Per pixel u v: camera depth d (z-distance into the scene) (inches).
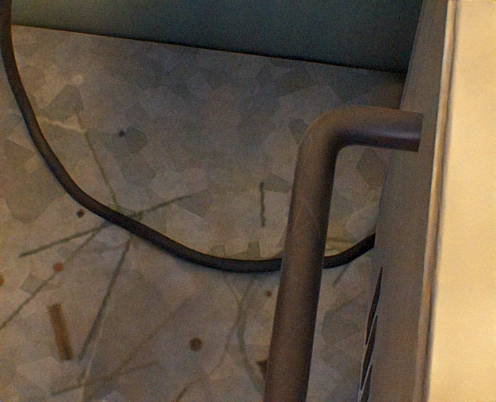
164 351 24.08
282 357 14.17
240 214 25.24
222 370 23.94
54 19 26.80
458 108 12.08
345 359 24.05
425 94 15.48
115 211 25.02
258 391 23.78
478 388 10.97
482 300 11.30
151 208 25.28
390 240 18.93
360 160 25.76
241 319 24.35
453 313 11.25
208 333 24.23
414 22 25.07
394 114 15.43
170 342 24.15
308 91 26.39
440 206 11.70
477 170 11.82
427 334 11.39
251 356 24.05
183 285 24.62
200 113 26.16
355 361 24.03
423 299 11.53
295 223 14.86
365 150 25.85
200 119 26.10
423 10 18.30
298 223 14.84
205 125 26.04
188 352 24.07
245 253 24.91
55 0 26.14
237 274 24.72
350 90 26.41
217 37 26.55
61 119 26.07
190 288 24.60
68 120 26.06
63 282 24.62
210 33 26.45
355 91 26.40
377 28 25.43
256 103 26.26
